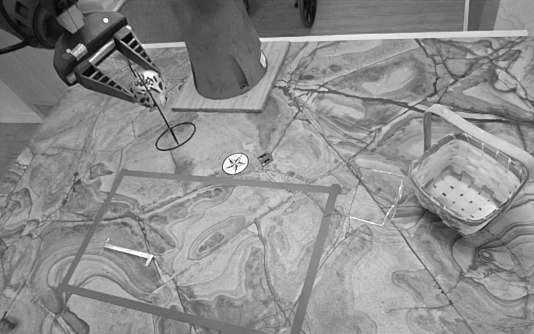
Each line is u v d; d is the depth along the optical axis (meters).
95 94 1.261
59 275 0.924
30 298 0.910
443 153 0.744
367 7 2.612
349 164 0.892
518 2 1.366
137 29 2.027
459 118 0.593
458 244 0.743
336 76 1.045
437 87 0.947
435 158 0.744
